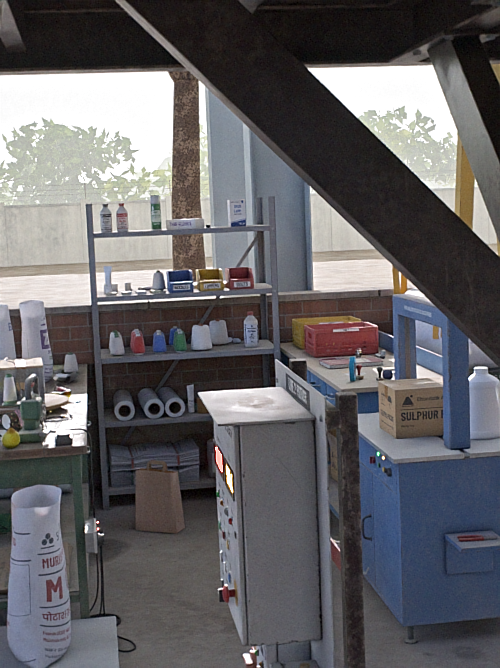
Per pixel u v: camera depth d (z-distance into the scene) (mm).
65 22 2655
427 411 4792
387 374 5657
